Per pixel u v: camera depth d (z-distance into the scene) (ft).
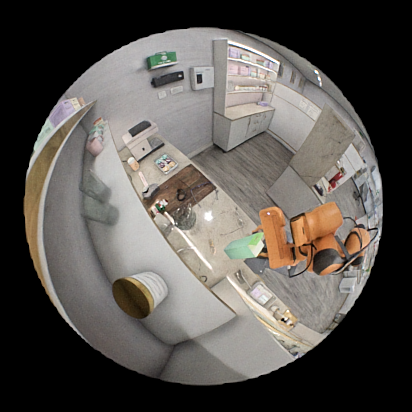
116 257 0.782
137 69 1.115
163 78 1.883
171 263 0.777
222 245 2.176
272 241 1.061
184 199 2.504
